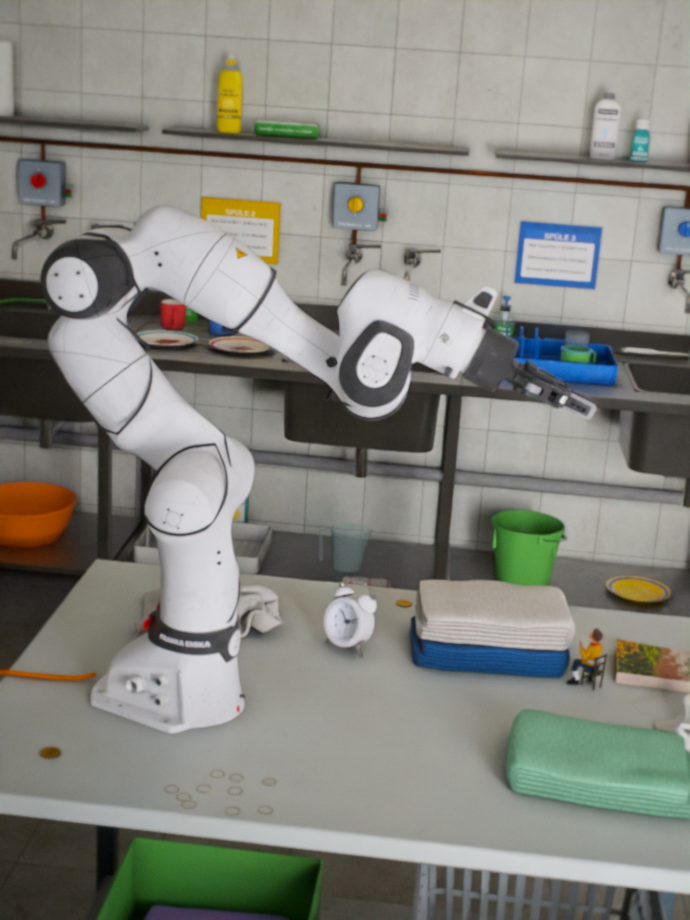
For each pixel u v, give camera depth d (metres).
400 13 4.051
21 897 2.839
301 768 1.777
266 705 1.940
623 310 4.243
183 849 2.402
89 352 1.755
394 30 4.068
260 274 1.709
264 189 4.252
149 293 4.377
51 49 4.195
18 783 1.698
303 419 3.927
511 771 1.749
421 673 2.071
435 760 1.819
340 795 1.719
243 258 1.697
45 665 2.017
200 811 1.663
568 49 4.030
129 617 2.202
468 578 4.228
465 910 2.411
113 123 4.197
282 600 2.309
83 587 2.309
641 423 3.825
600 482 4.418
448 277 4.272
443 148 4.043
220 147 4.228
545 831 1.668
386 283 1.705
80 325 1.759
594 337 4.262
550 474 4.428
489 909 2.901
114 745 1.804
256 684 2.001
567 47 4.029
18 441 4.598
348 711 1.938
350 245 4.199
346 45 4.096
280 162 4.222
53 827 3.095
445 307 1.709
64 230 4.362
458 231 4.226
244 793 1.709
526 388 1.676
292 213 4.265
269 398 4.455
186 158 4.250
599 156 4.004
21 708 1.886
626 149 4.097
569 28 4.012
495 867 1.626
